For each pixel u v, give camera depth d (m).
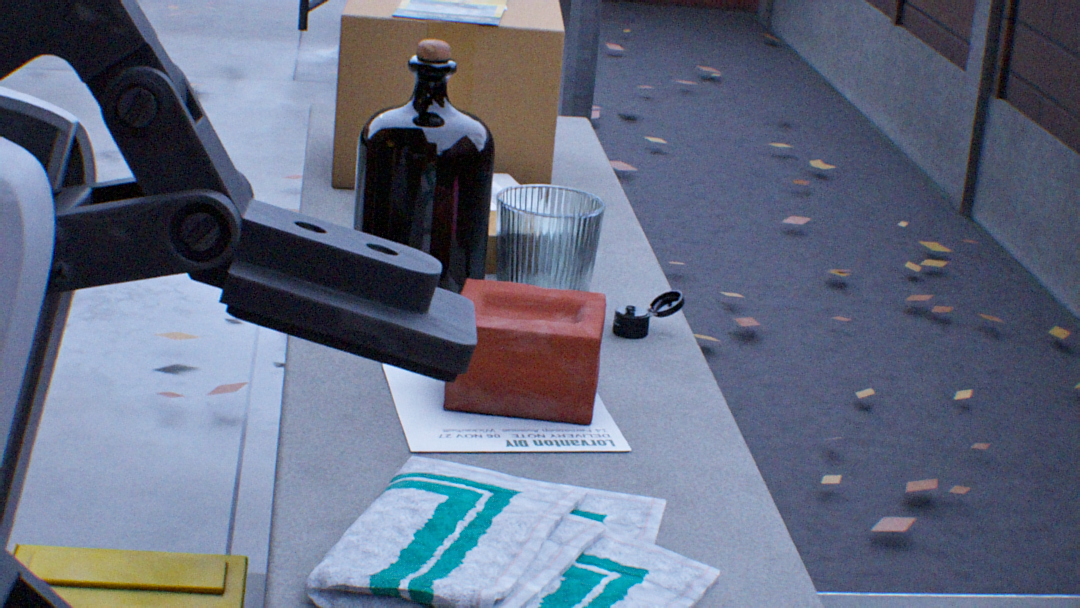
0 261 0.277
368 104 1.763
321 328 0.286
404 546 1.056
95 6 0.282
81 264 0.284
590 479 1.205
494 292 1.339
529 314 1.327
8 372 0.283
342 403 1.290
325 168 1.856
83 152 0.315
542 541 1.075
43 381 0.325
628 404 1.333
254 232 0.290
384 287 0.294
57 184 0.312
